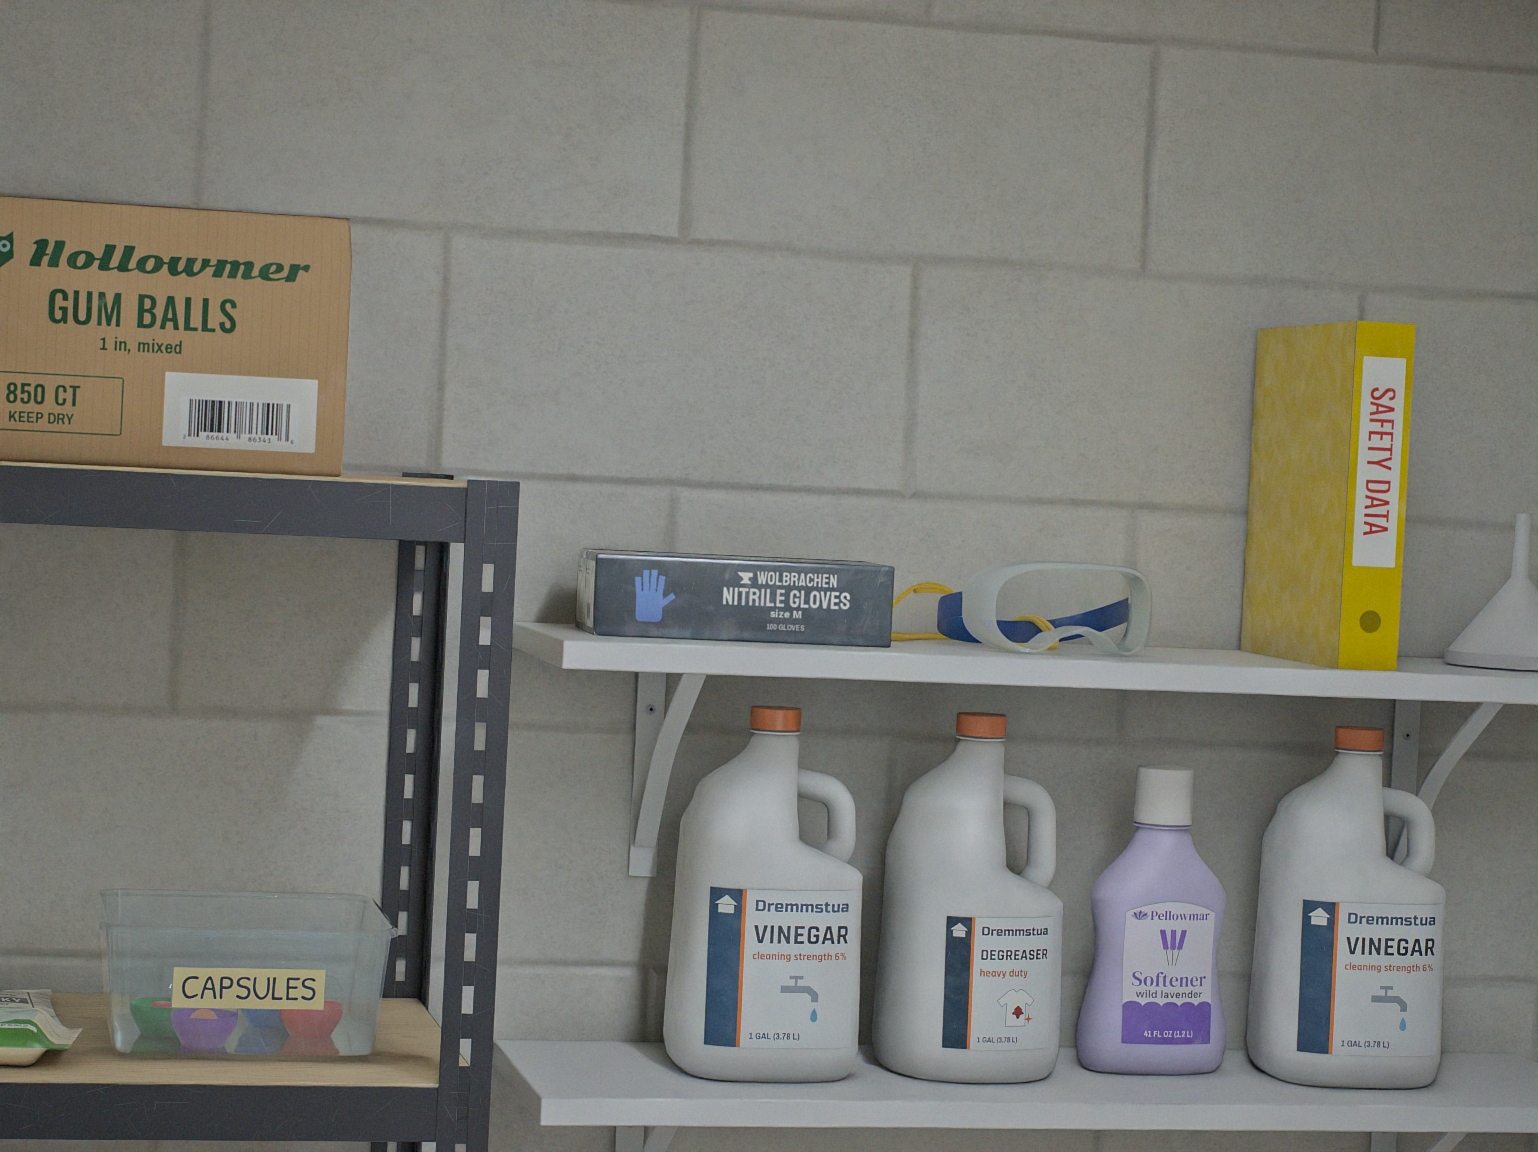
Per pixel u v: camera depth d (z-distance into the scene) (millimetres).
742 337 2950
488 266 2901
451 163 2891
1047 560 3017
